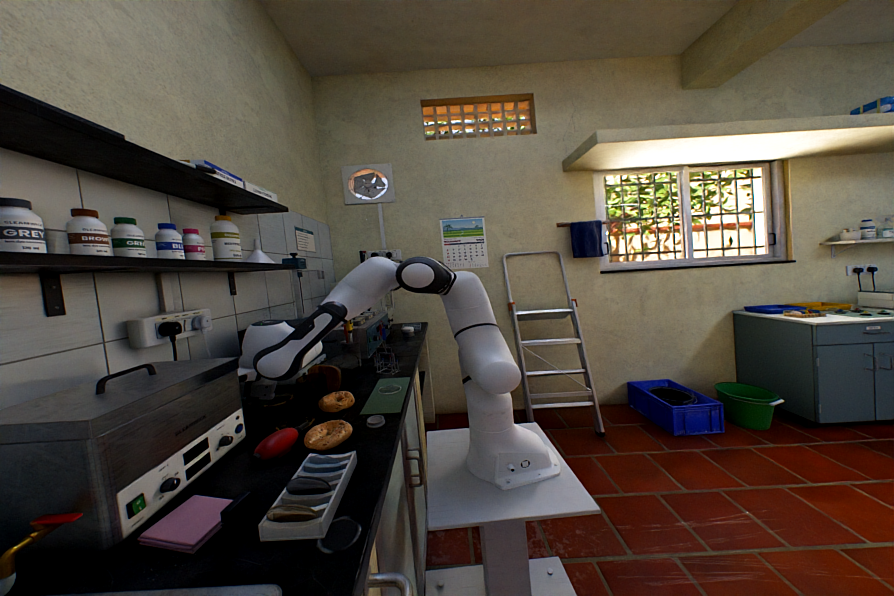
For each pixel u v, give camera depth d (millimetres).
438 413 2062
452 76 1953
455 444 826
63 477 369
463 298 664
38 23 574
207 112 996
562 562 990
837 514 1108
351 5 1457
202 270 790
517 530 700
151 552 380
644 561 976
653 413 1807
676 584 902
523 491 639
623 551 1014
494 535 698
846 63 1943
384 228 2001
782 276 2011
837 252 2002
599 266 2010
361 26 1584
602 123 1965
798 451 1468
